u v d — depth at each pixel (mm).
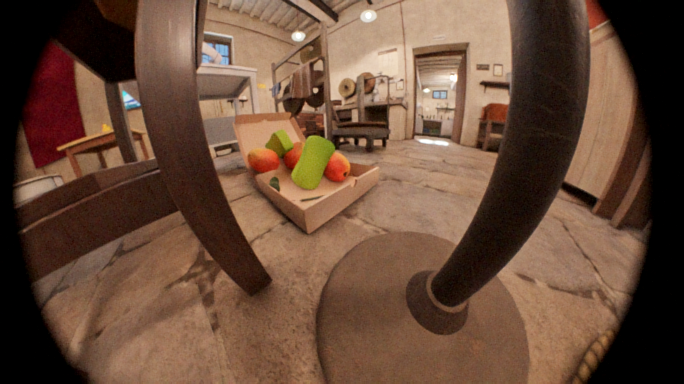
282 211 343
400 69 2229
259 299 137
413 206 332
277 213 342
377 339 79
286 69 3301
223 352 68
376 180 477
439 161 802
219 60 659
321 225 295
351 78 3032
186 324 77
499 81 1074
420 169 641
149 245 175
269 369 63
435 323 71
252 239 251
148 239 191
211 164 87
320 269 190
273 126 679
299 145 581
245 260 126
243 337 88
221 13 1363
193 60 52
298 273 183
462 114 2008
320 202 269
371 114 3066
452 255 80
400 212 314
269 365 67
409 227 259
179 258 170
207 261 184
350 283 144
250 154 462
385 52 2224
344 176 490
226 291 138
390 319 93
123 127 180
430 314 78
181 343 55
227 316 106
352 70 2911
